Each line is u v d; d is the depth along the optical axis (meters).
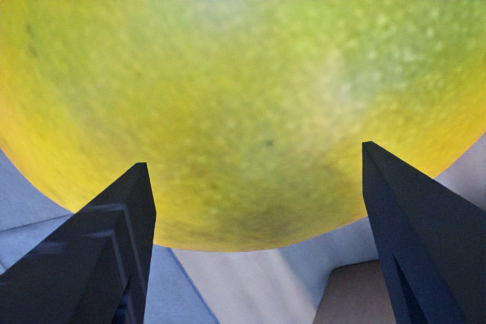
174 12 0.138
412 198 0.109
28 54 0.152
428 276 0.098
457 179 0.273
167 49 0.141
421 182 0.113
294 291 0.328
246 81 0.141
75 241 0.108
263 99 0.142
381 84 0.143
